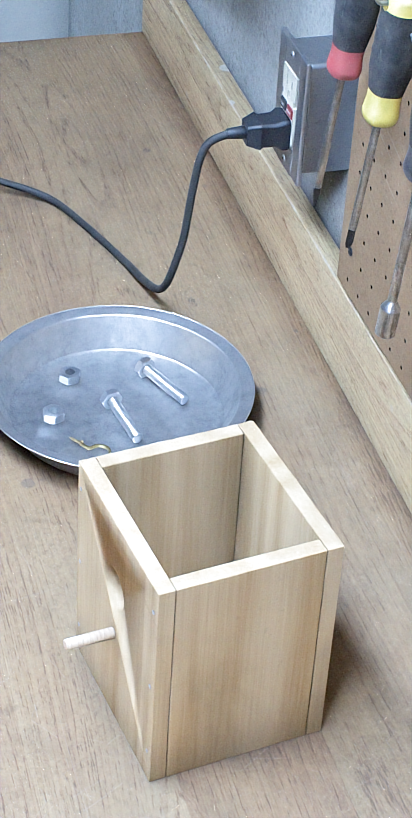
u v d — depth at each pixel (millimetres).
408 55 1262
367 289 1500
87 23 2530
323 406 1590
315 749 1276
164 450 1257
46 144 1927
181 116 1991
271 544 1273
